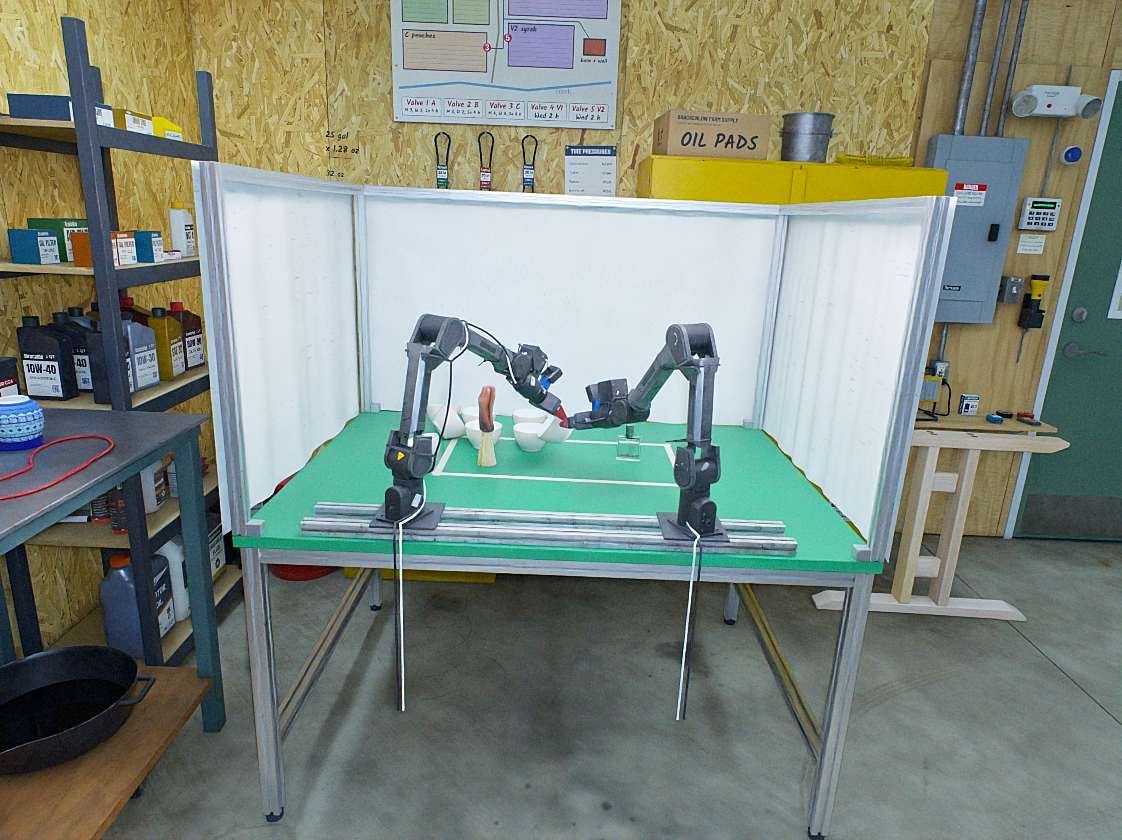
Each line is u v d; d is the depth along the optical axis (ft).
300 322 6.120
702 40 9.531
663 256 7.686
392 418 7.838
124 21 8.021
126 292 7.966
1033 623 9.036
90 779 5.209
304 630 8.163
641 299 7.799
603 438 7.477
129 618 6.832
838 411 5.950
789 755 6.581
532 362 5.914
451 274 7.750
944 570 8.933
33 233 5.923
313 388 6.596
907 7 9.441
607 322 7.877
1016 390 10.808
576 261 7.693
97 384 6.245
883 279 5.251
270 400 5.615
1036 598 9.668
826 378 6.241
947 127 9.789
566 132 9.830
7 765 5.124
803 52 9.579
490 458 6.451
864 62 9.618
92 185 5.625
